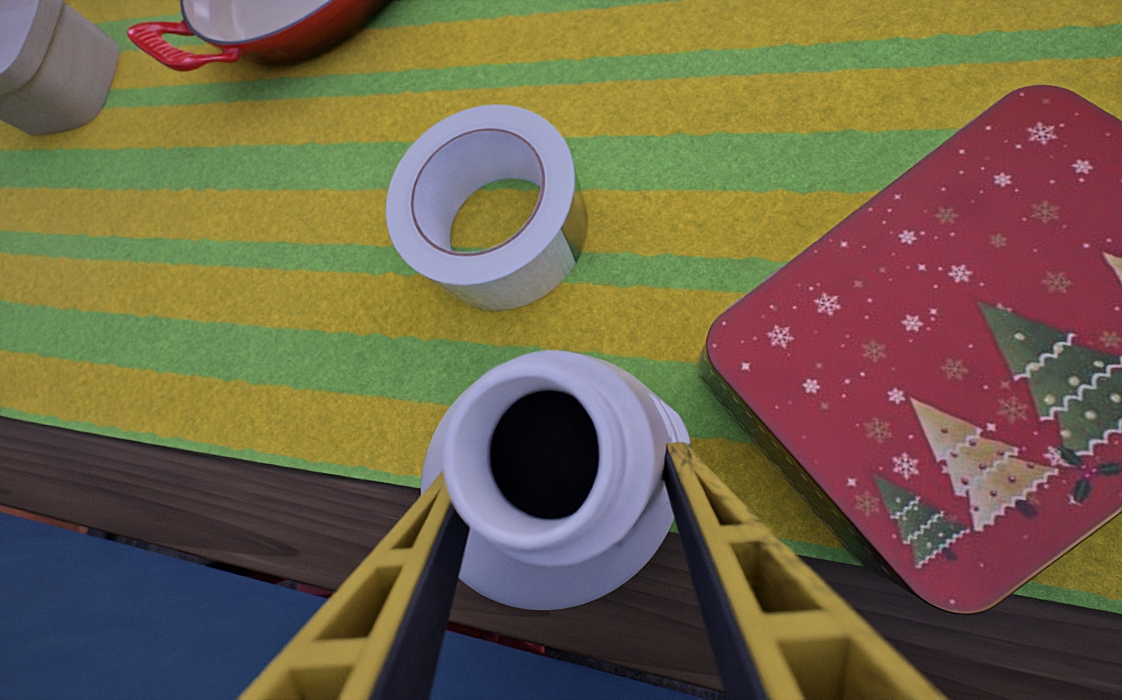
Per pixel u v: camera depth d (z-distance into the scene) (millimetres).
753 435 225
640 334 264
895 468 174
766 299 200
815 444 182
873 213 199
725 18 304
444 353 288
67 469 336
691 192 279
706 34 304
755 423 203
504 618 246
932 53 267
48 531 310
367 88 360
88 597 228
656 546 121
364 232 326
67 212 402
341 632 62
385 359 297
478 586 125
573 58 323
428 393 284
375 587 69
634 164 292
